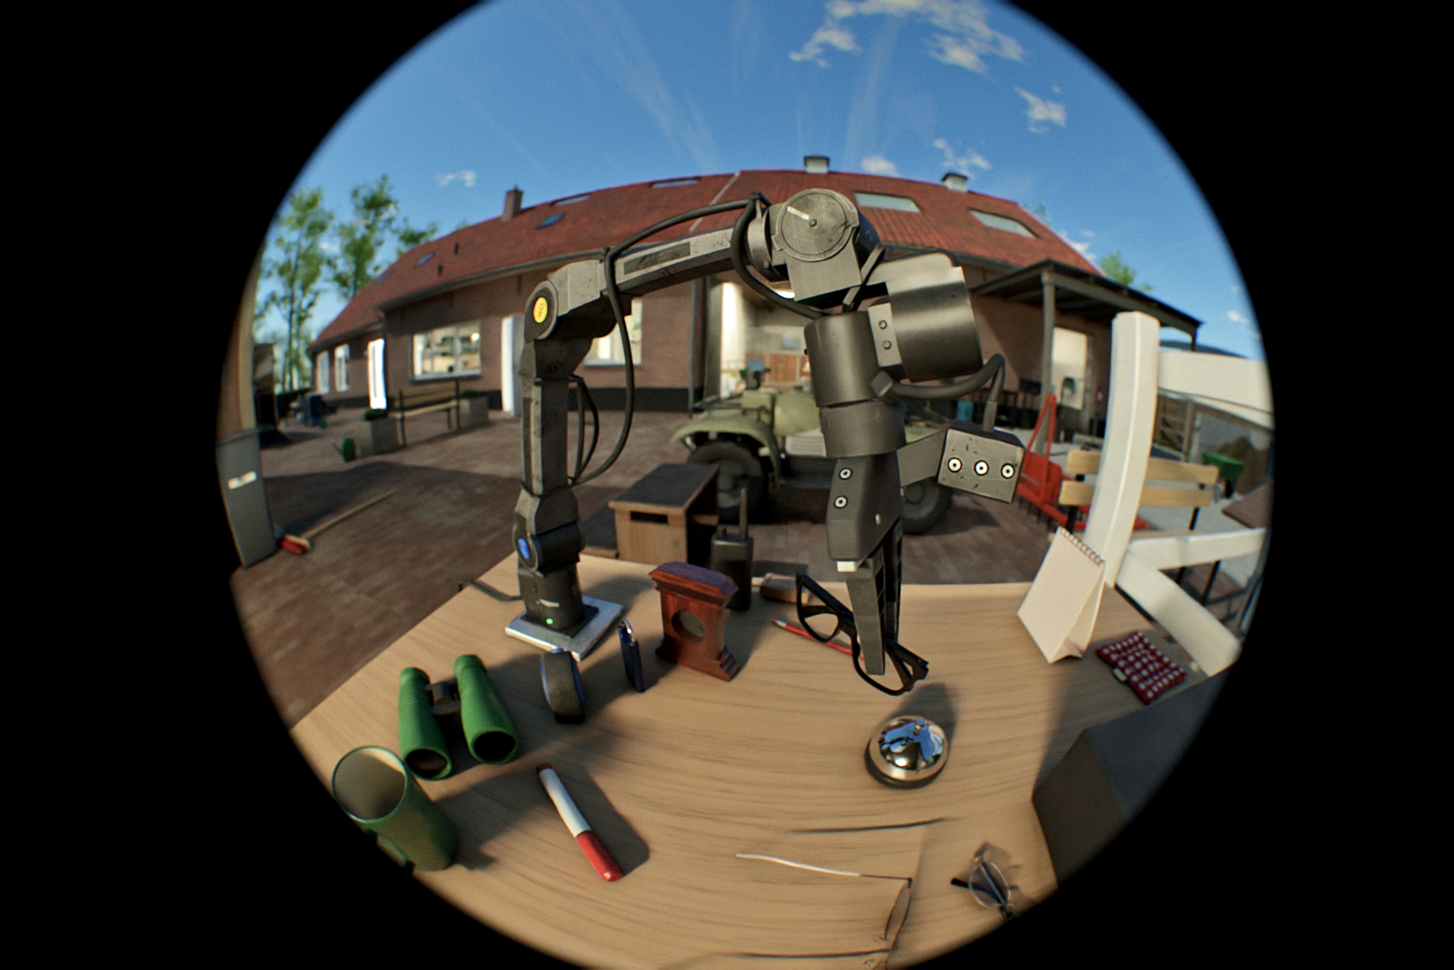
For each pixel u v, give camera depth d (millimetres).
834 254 220
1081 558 421
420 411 5283
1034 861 153
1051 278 4595
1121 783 129
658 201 11932
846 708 398
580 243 8848
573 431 6036
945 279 197
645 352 7848
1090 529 863
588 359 8163
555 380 420
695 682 441
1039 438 5249
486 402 6814
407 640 406
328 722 212
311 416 7193
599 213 11947
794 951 126
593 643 487
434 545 2124
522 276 7800
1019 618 527
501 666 415
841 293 235
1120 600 510
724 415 3016
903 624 552
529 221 13098
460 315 8238
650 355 7848
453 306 8212
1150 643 362
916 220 8768
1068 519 1461
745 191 10769
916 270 204
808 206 220
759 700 415
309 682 754
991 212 10132
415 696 275
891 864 198
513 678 399
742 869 207
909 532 2637
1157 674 304
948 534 2656
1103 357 7485
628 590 635
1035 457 2994
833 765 319
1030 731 309
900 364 222
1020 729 317
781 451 3203
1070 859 123
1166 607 557
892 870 192
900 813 251
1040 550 2307
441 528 2379
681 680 443
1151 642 376
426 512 2612
